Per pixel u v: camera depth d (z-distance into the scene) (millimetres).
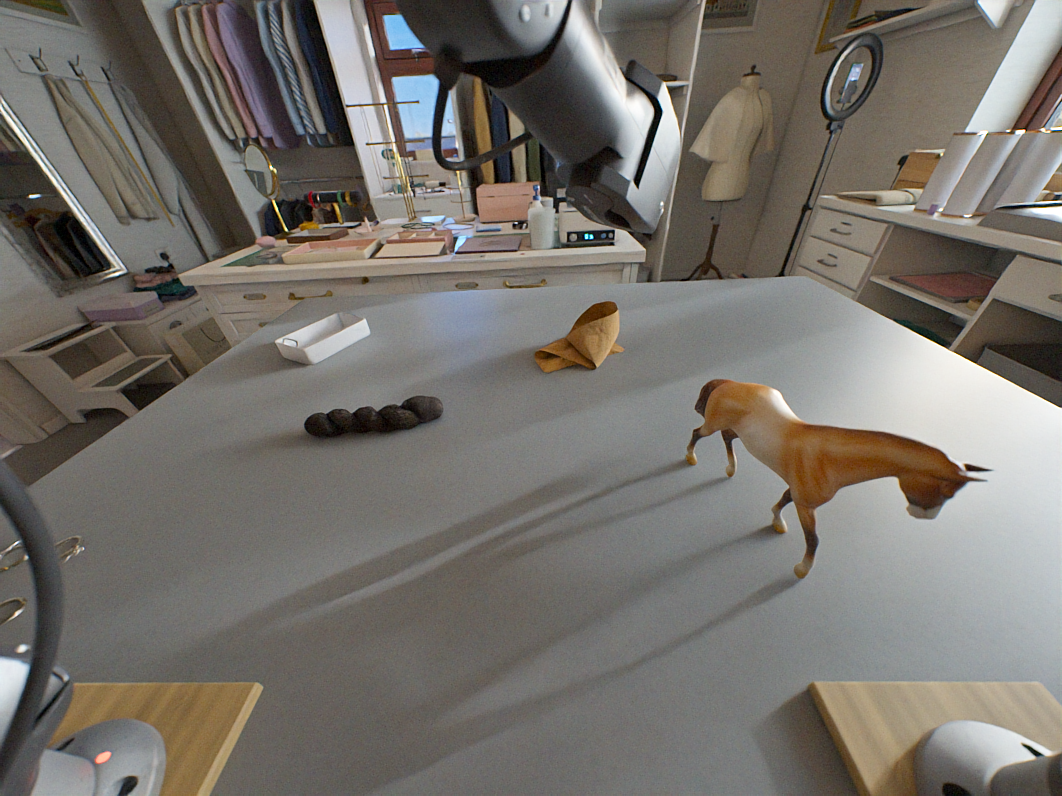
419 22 176
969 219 1305
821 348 627
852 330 674
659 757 228
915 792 204
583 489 403
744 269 3547
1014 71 1586
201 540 374
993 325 1266
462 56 188
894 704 235
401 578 330
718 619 290
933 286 1469
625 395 543
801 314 741
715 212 3250
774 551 334
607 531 359
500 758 231
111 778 211
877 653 267
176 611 316
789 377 560
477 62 210
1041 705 232
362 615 306
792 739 232
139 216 2448
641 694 254
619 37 2563
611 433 476
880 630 279
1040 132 1183
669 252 3454
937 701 235
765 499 381
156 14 2098
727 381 361
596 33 203
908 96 1959
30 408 1948
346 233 1518
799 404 506
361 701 259
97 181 2274
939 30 1800
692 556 334
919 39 1892
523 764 229
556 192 1544
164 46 2142
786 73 2692
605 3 2138
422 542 359
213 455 479
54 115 2105
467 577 328
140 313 2190
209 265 1220
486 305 866
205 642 295
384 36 2656
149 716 249
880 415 479
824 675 258
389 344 721
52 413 2034
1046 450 416
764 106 2468
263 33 2150
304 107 2367
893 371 560
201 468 460
